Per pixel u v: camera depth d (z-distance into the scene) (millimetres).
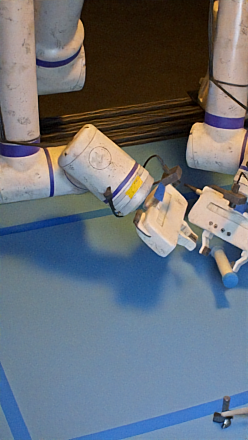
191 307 1692
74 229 1896
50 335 1604
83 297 1703
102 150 1607
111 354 1569
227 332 1633
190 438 1402
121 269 1784
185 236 1664
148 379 1518
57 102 3952
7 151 1662
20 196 1697
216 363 1560
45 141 2192
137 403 1467
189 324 1649
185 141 2248
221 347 1597
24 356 1551
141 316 1663
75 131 2207
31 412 1434
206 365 1555
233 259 1830
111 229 1903
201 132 1845
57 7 1778
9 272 1757
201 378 1525
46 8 1788
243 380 1524
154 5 5073
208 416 1447
